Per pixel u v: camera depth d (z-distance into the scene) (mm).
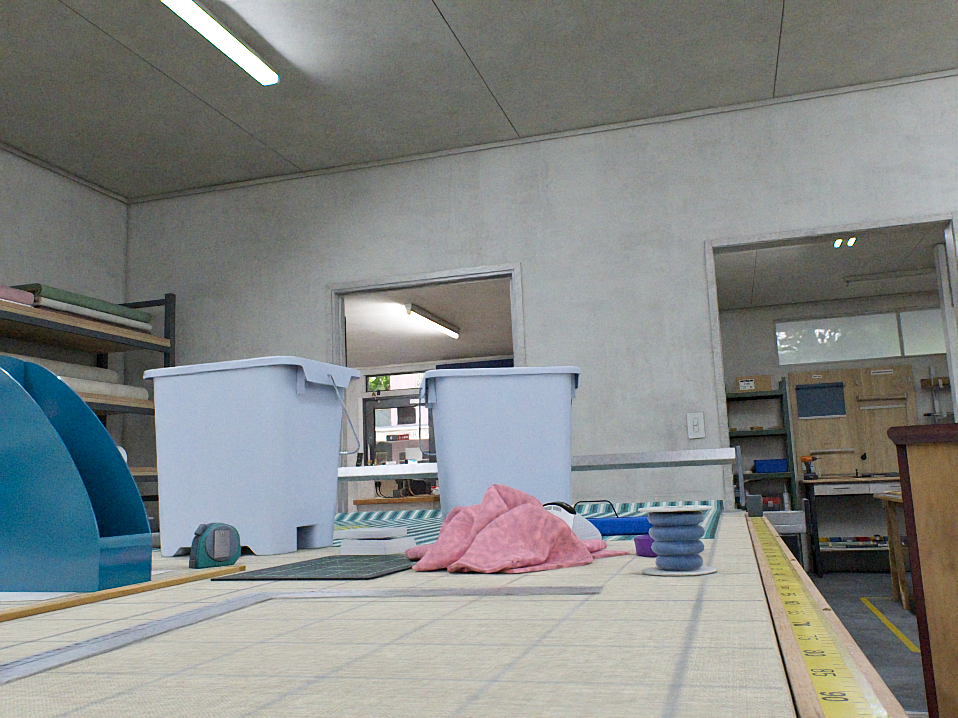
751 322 8861
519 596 790
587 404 3974
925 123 3720
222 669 522
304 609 767
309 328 4438
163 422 1536
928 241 6552
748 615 635
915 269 7473
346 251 4436
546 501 1720
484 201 4255
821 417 8514
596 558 1128
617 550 1185
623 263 4014
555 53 3408
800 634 555
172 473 1518
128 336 4101
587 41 3326
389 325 7518
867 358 8581
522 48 3357
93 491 1105
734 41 3378
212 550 1250
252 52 3267
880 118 3775
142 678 508
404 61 3419
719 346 3831
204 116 3842
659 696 414
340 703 427
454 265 4255
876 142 3766
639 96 3826
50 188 4318
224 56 3324
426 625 650
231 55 3220
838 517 8386
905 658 4481
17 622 772
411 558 1173
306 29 3154
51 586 1006
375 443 9901
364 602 795
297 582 994
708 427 3807
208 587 984
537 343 4081
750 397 8747
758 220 3865
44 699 467
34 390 1169
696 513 917
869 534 8290
